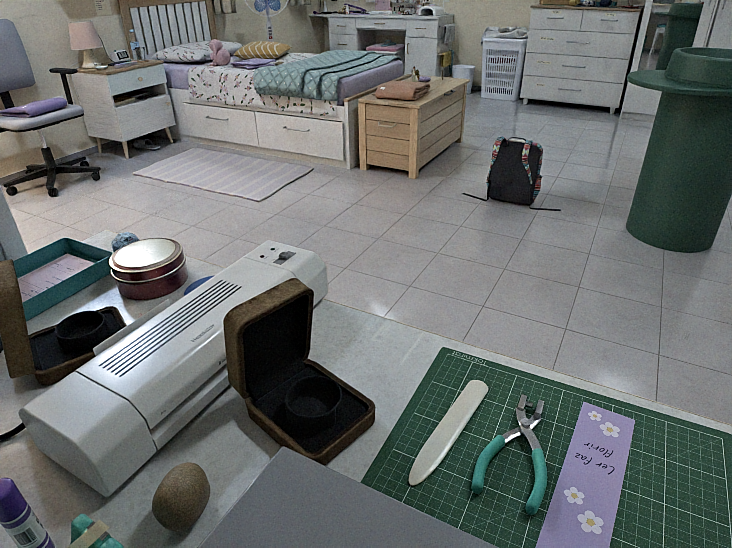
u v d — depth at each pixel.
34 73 3.192
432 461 0.438
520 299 1.953
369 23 5.128
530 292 1.994
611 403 0.495
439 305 1.929
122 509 0.407
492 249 2.304
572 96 4.497
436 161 3.370
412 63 5.109
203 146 3.776
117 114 3.356
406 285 2.057
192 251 2.341
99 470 0.390
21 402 0.513
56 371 0.532
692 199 2.116
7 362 0.496
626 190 2.889
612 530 0.380
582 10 4.136
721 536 0.372
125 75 3.335
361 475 0.434
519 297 1.965
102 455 0.390
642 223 2.315
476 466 0.422
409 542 0.329
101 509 0.407
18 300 0.478
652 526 0.382
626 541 0.372
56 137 3.430
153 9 3.815
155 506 0.371
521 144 2.553
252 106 3.388
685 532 0.376
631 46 4.084
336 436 0.448
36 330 0.620
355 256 2.271
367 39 5.479
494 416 0.485
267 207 2.762
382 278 2.107
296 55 3.934
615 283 2.038
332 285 2.066
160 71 3.572
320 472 0.378
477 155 3.465
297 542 0.331
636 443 0.451
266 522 0.343
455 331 1.789
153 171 3.288
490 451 0.434
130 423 0.414
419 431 0.471
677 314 1.845
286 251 0.643
